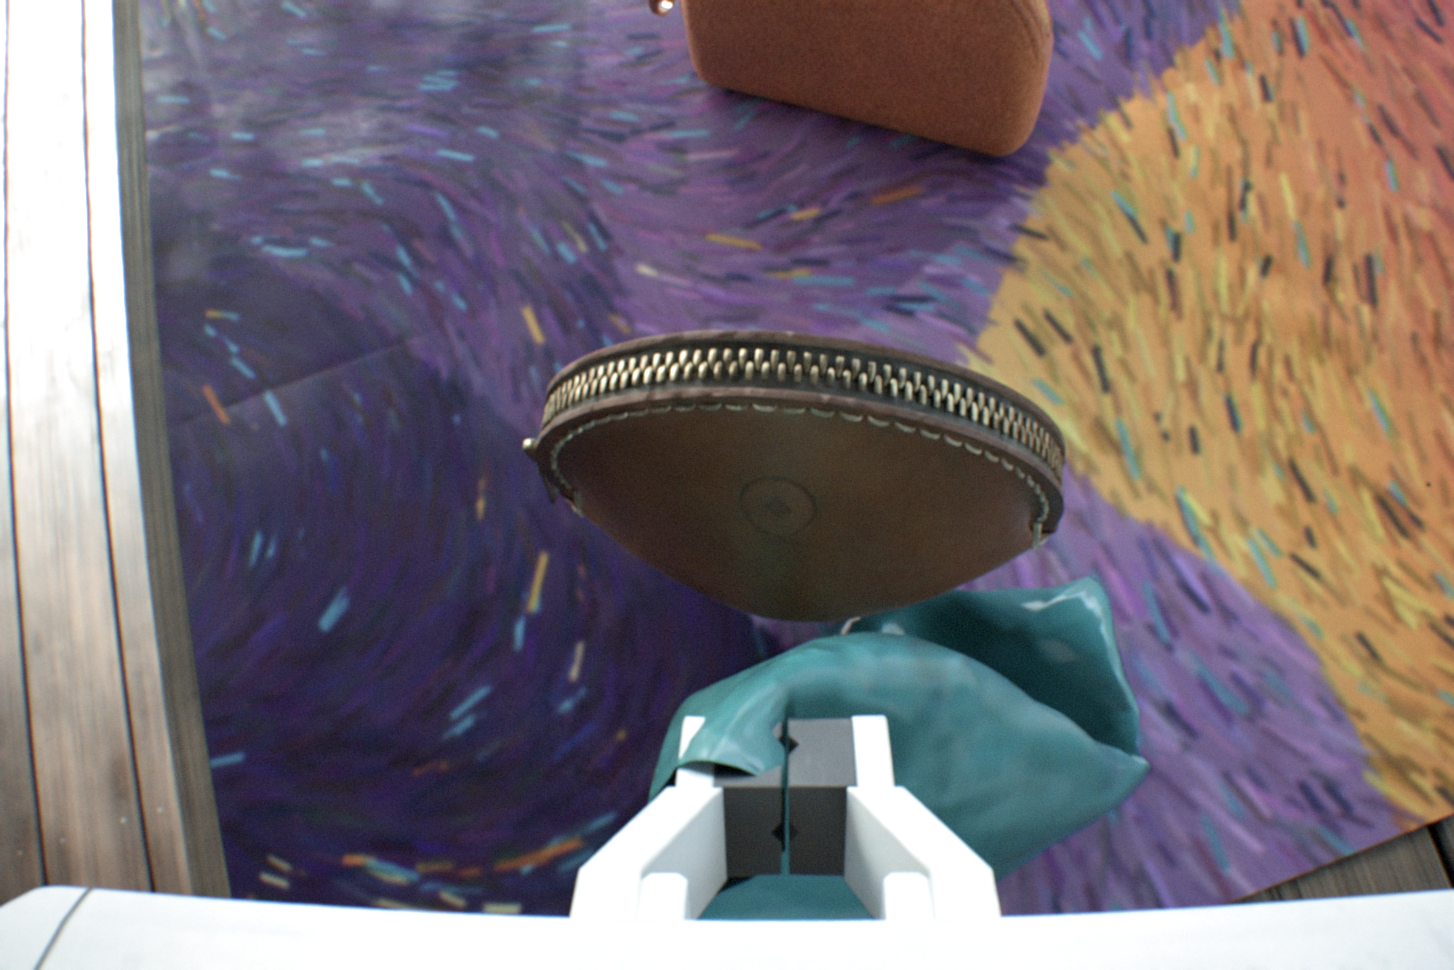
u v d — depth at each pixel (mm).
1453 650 289
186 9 423
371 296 367
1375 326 321
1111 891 281
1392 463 307
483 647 324
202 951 119
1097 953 118
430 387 353
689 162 368
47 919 122
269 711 325
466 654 324
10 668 1150
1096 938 120
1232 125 348
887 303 343
